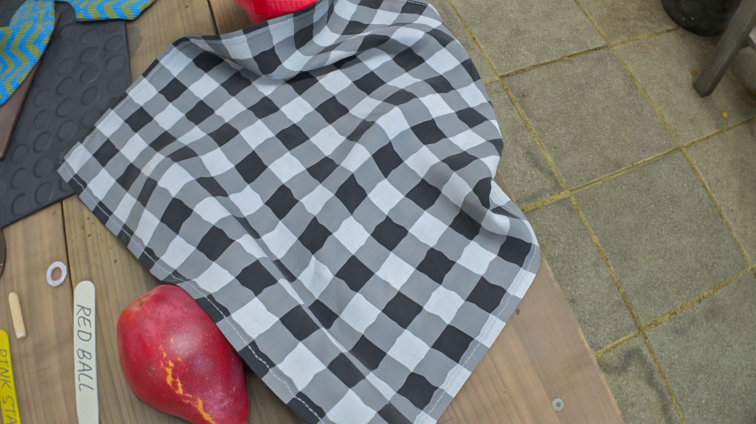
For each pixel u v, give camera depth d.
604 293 1.157
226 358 0.273
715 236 1.208
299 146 0.371
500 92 1.375
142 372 0.255
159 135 0.378
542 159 1.295
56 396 0.303
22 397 0.301
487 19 1.481
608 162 1.291
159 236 0.323
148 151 0.369
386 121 0.360
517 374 0.314
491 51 1.431
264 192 0.357
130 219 0.341
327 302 0.329
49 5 0.440
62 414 0.299
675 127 1.337
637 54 1.438
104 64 0.410
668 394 1.060
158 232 0.324
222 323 0.275
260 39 0.368
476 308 0.328
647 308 1.142
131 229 0.336
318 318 0.322
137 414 0.302
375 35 0.386
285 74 0.390
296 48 0.397
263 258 0.313
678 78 1.406
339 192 0.343
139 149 0.372
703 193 1.256
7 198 0.360
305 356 0.280
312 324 0.295
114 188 0.360
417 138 0.368
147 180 0.343
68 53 0.418
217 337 0.271
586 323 1.130
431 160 0.359
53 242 0.349
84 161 0.370
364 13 0.426
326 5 0.389
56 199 0.358
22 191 0.362
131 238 0.333
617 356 1.100
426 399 0.305
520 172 1.281
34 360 0.313
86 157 0.371
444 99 0.383
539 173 1.280
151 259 0.317
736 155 1.304
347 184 0.345
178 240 0.318
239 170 0.362
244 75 0.402
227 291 0.291
